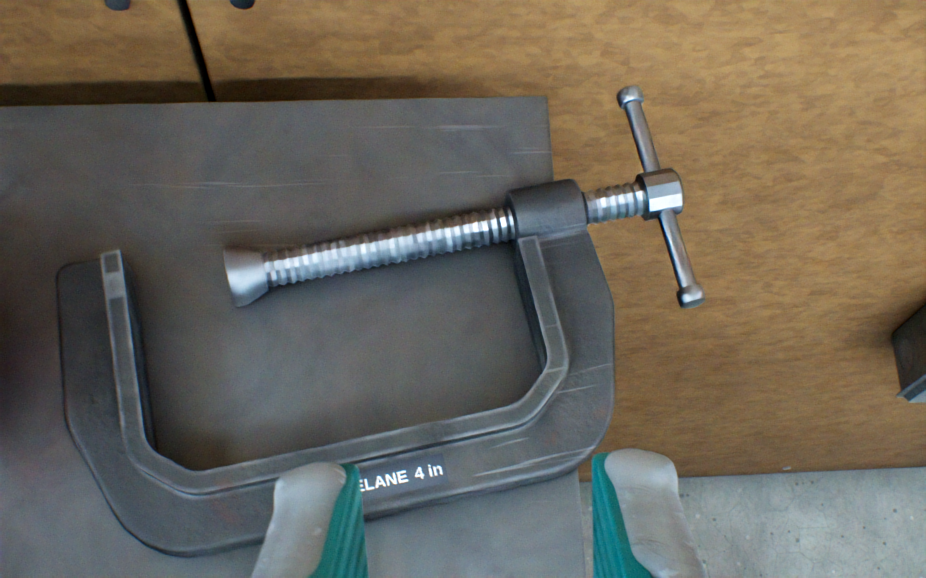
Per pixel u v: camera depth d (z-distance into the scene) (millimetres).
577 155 542
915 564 1218
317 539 174
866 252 672
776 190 589
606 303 368
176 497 340
